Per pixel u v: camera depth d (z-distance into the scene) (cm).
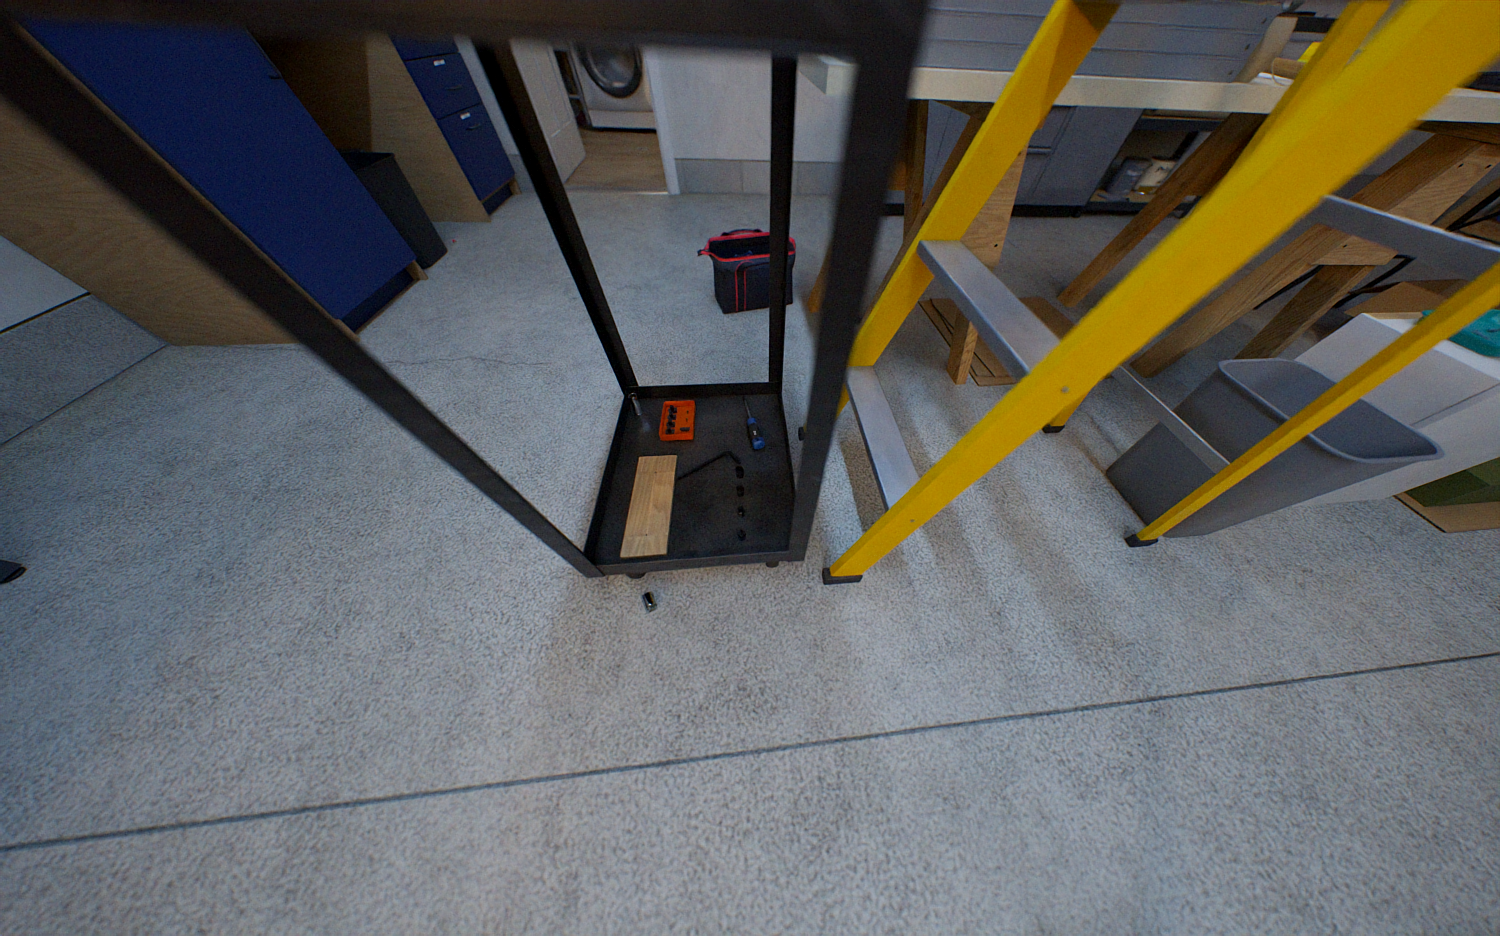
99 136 17.0
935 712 67.7
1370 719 69.8
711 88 209.2
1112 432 117.1
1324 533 96.0
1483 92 79.2
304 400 111.7
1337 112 23.2
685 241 198.6
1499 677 75.4
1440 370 69.7
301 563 80.4
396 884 52.2
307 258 115.7
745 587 81.0
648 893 52.6
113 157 17.6
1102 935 51.8
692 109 215.4
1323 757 65.8
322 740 61.8
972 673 72.0
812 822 57.9
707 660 71.6
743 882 53.6
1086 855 56.7
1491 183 225.7
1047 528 93.6
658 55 197.0
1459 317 41.6
